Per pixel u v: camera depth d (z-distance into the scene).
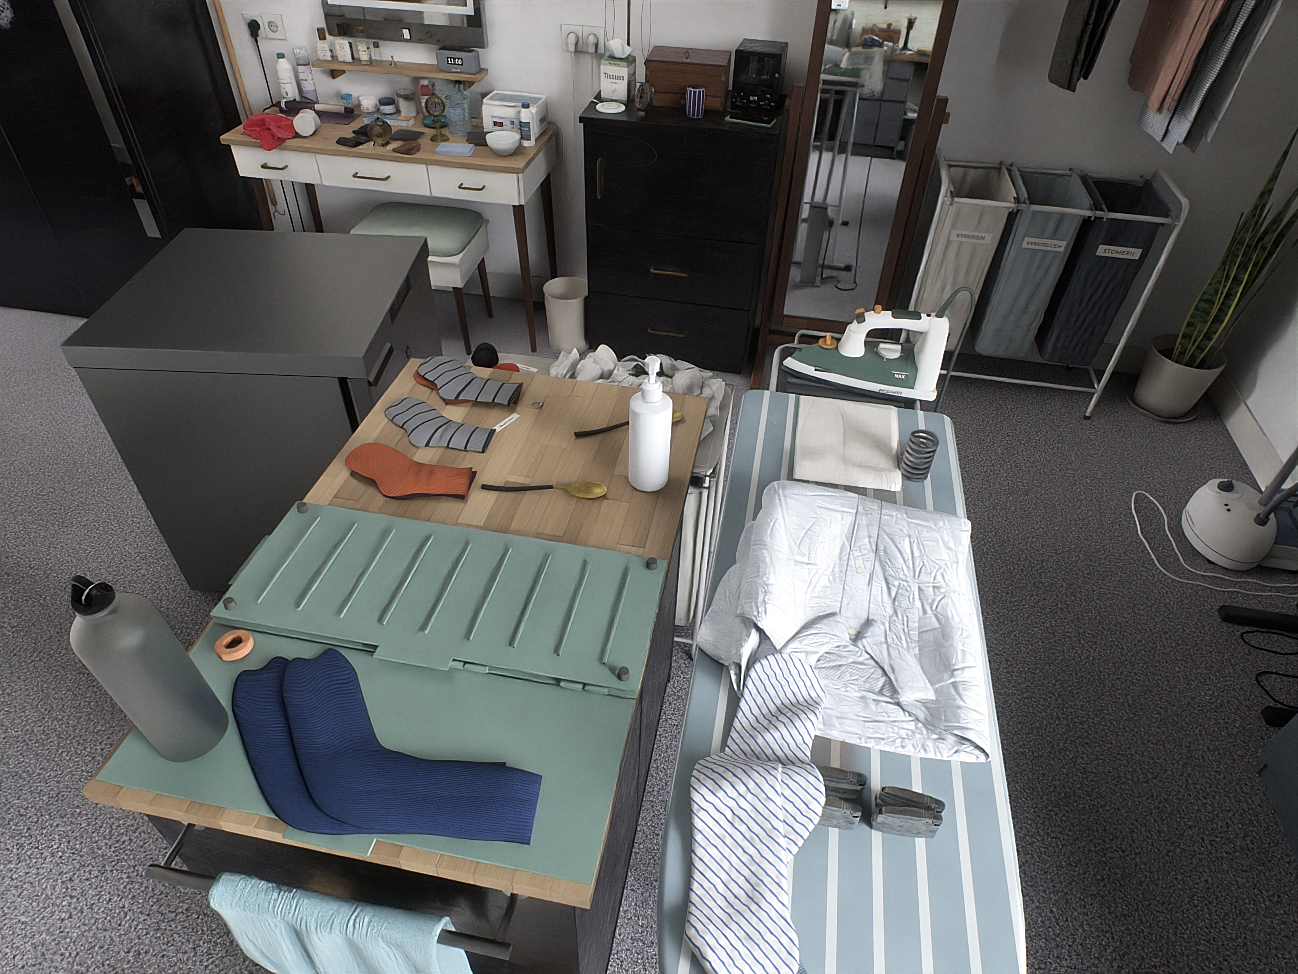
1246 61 2.094
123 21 2.630
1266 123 2.603
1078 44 2.282
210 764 0.935
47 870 1.695
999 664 2.154
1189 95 2.262
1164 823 1.836
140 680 0.830
